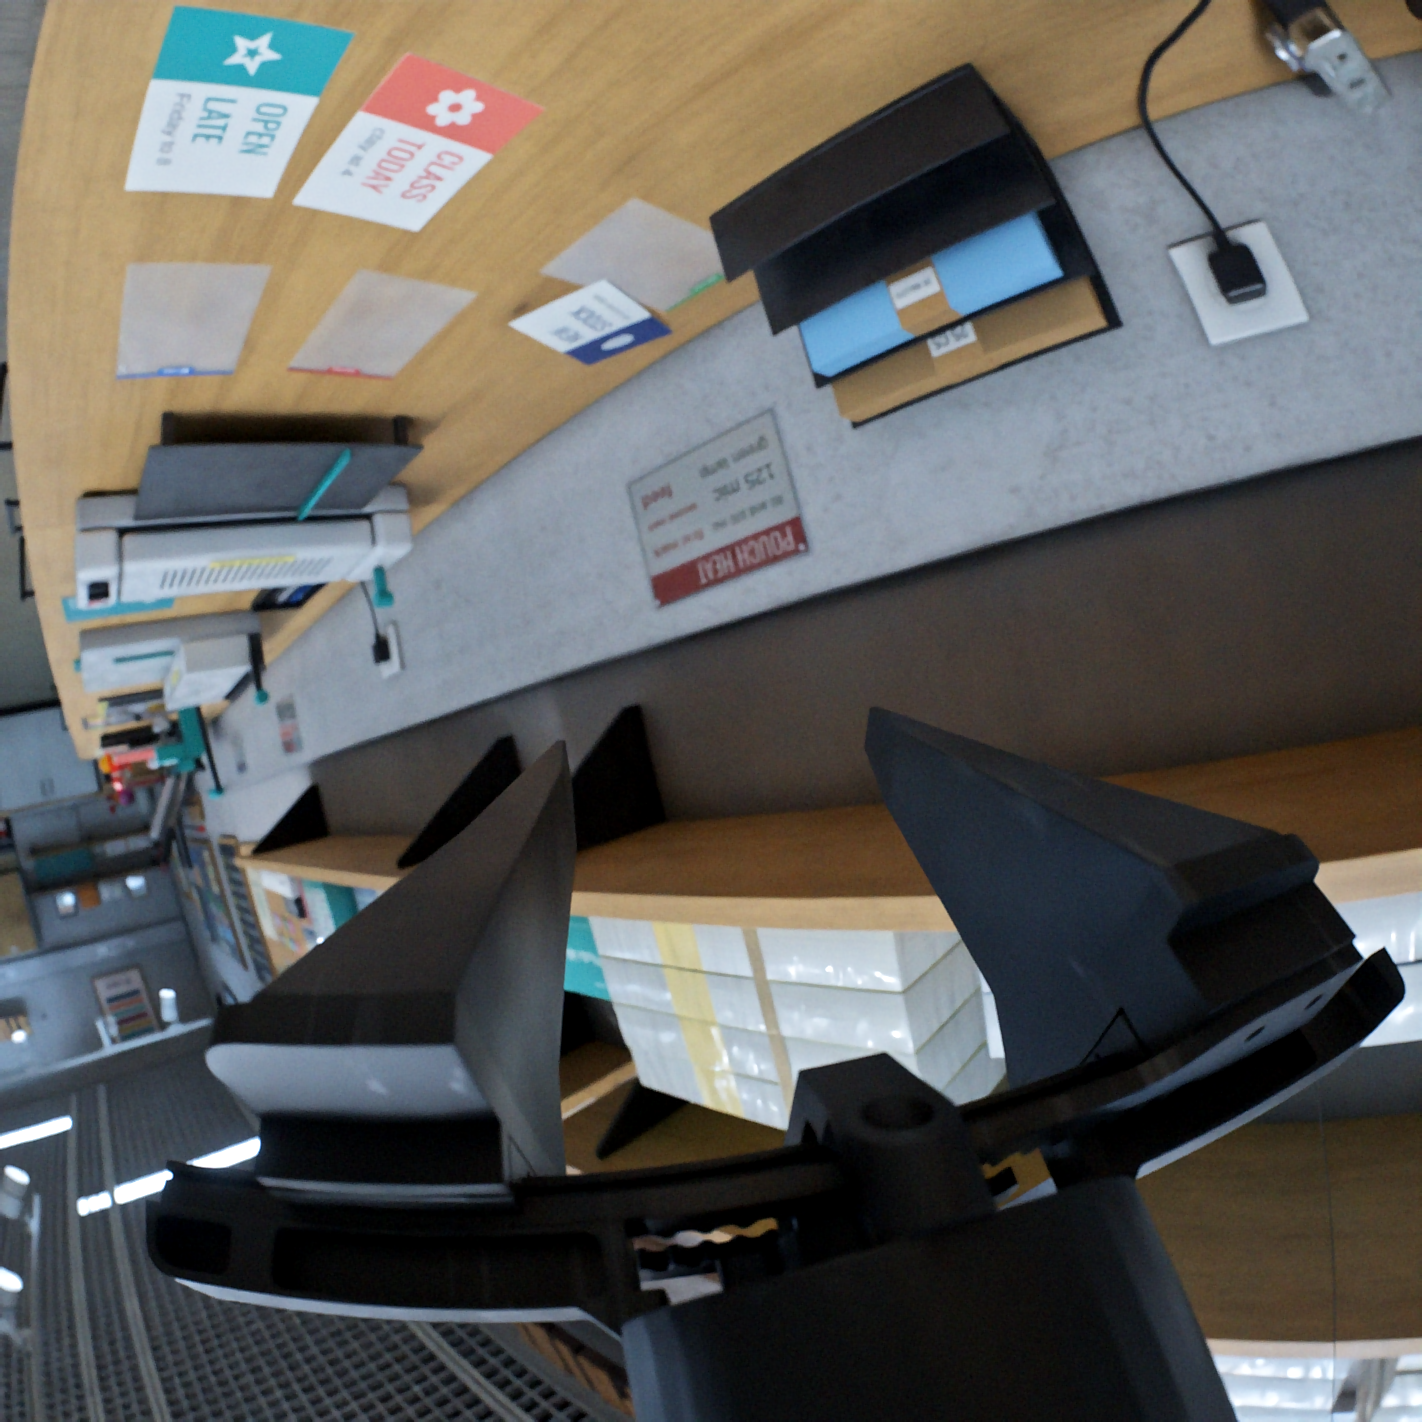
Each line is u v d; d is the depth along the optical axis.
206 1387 1.470
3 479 1.564
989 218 0.394
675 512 0.763
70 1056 4.318
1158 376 0.446
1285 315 0.366
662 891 0.522
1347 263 0.327
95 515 0.575
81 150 0.207
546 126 0.353
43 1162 2.953
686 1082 0.567
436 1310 0.054
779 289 0.513
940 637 0.617
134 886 5.229
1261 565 0.436
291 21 0.202
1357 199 0.305
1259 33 0.260
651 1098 0.766
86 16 0.131
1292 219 0.344
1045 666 0.561
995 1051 0.377
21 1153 3.000
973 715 0.608
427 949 0.068
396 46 0.248
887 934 0.410
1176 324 0.427
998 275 0.411
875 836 0.547
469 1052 0.061
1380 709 0.388
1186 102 0.355
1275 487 0.419
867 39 0.314
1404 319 0.311
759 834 0.661
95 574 0.576
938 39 0.314
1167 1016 0.070
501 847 0.091
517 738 1.039
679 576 0.773
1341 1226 0.300
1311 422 0.379
